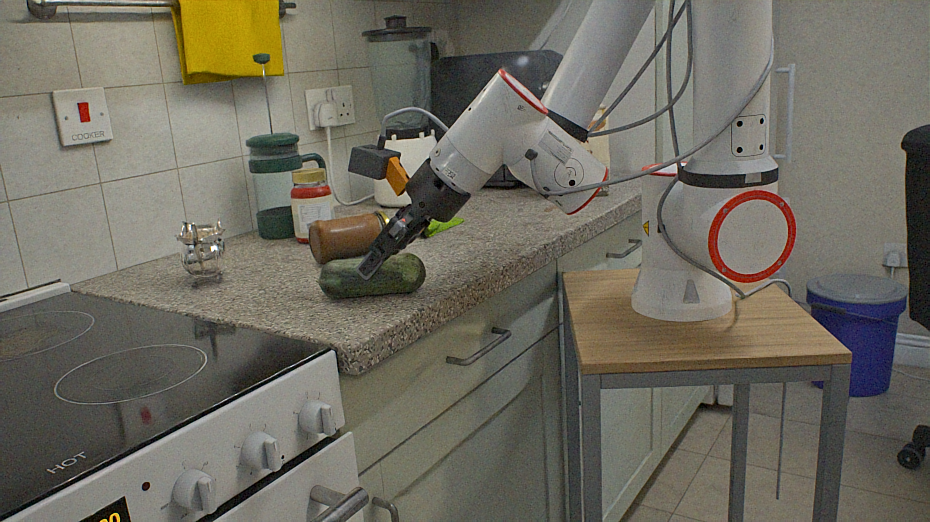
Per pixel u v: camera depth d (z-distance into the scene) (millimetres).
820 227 2734
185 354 828
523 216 1412
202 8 1257
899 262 2588
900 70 2458
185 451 664
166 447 647
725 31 843
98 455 612
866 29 2481
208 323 928
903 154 2519
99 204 1187
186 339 876
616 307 1130
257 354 813
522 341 1246
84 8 1134
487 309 1138
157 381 758
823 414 949
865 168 2597
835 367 914
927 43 2394
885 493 1941
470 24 1972
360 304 959
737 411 1361
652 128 1776
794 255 2813
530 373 1283
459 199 917
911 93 2458
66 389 753
